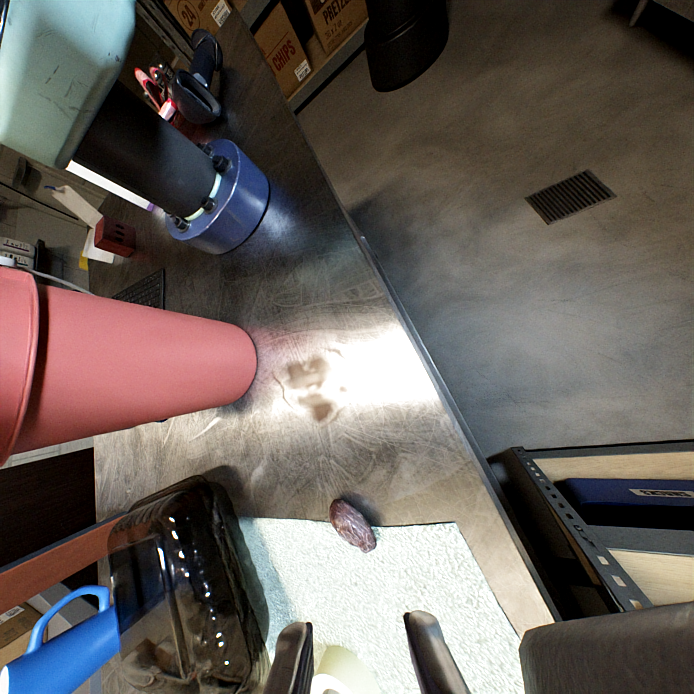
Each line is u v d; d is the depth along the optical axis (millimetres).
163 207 261
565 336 791
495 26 1003
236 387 241
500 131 952
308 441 218
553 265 825
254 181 260
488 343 899
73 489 1454
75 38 126
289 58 1310
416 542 162
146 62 1405
